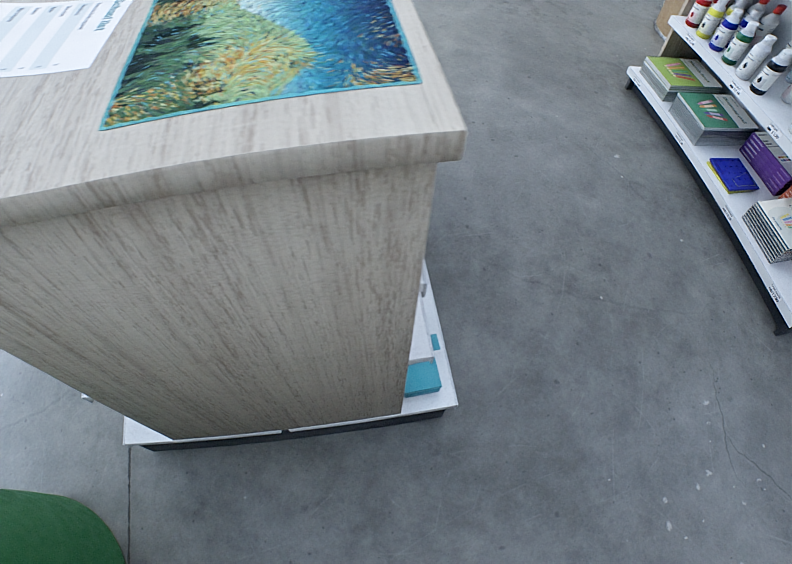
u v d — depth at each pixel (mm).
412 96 322
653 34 2216
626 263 1394
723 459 1066
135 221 337
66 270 371
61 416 1087
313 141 295
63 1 419
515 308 1303
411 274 484
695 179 1600
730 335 1264
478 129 1689
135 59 351
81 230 331
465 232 1437
